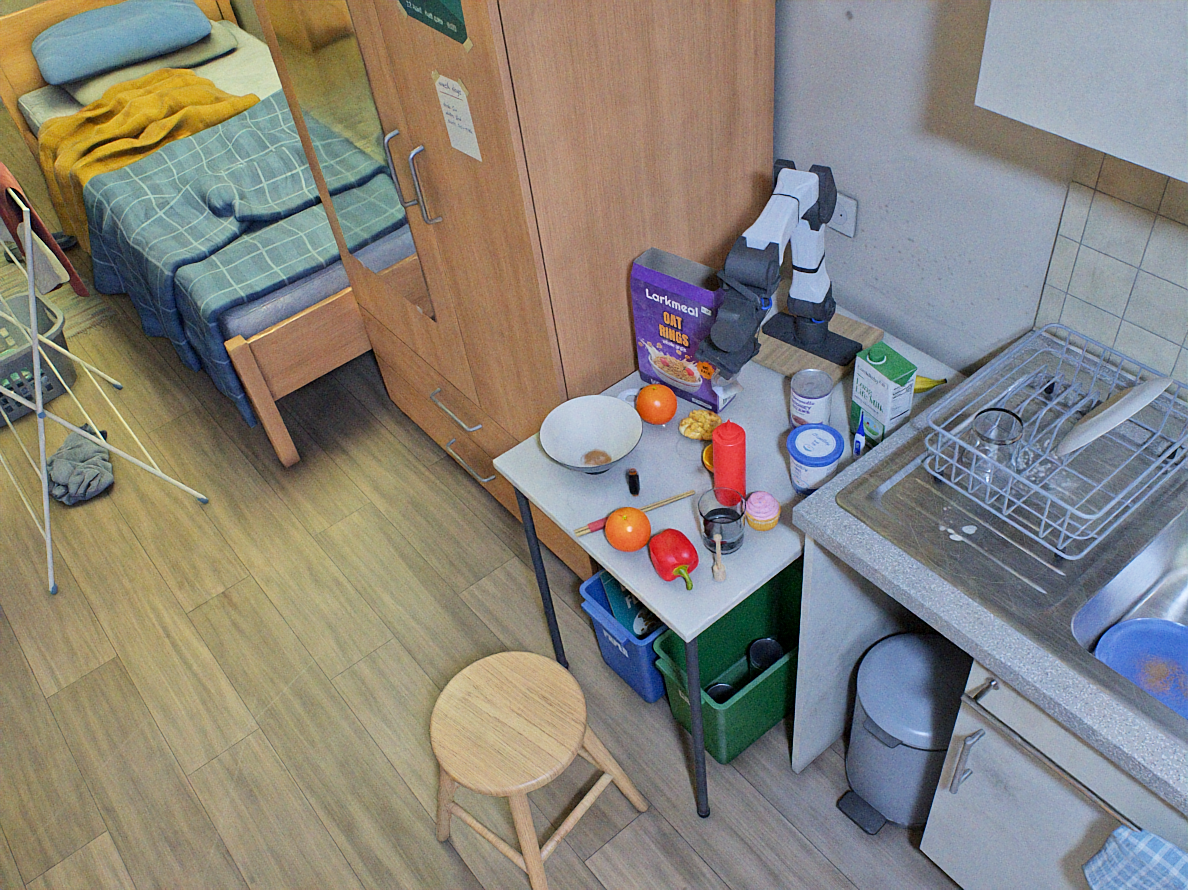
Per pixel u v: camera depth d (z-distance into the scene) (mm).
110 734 2492
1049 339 1791
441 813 2125
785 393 2011
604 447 1946
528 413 2258
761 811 2188
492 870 2160
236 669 2586
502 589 2674
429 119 1865
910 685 1929
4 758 2476
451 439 2841
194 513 2985
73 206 3484
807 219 1778
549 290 1893
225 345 2759
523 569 2713
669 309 1881
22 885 2246
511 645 2550
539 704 1918
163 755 2436
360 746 2397
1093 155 1549
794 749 2176
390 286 2554
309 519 2920
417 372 2760
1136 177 1513
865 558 1505
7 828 2346
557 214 1805
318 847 2236
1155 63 1098
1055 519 1523
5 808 2382
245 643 2640
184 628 2695
